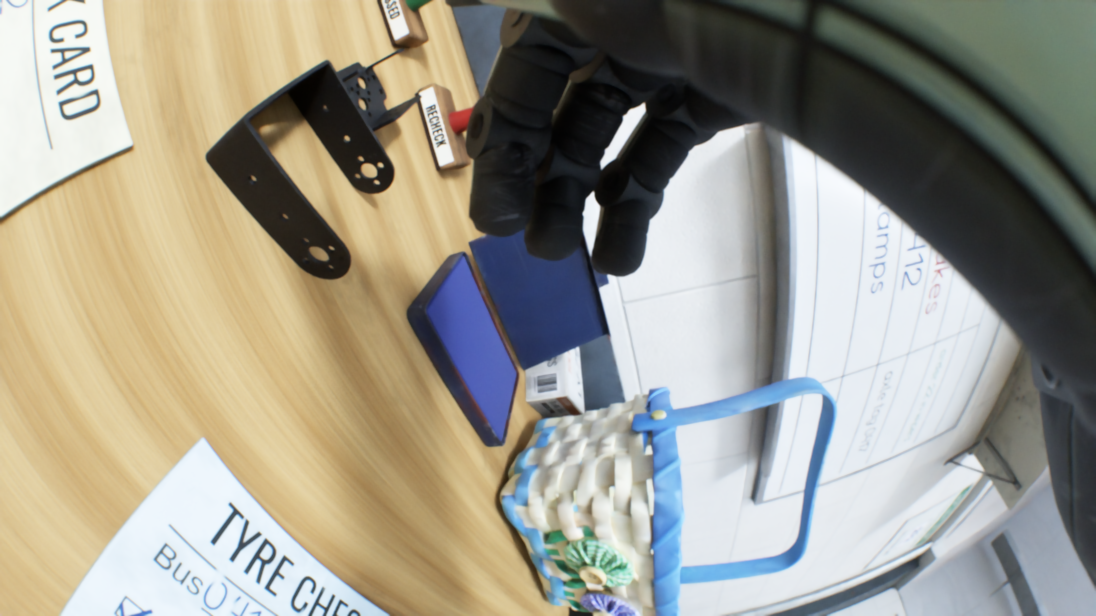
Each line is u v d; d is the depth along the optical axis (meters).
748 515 0.778
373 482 0.123
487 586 0.174
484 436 0.218
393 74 0.190
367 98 0.161
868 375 0.514
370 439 0.129
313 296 0.116
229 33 0.072
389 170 0.143
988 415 0.584
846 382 0.524
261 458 0.079
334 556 0.091
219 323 0.075
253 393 0.083
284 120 0.105
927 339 0.465
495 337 0.255
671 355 0.543
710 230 0.444
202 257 0.071
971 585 0.893
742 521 0.794
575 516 0.187
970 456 0.685
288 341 0.101
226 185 0.080
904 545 1.029
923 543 1.089
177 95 0.057
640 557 0.170
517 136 0.068
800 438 0.598
